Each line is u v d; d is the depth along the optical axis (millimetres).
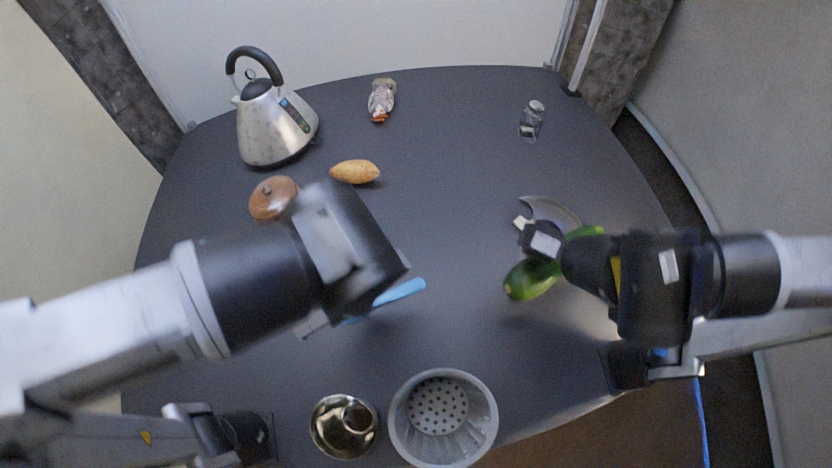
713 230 800
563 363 371
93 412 78
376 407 353
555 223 482
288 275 111
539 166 564
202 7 395
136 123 651
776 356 407
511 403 349
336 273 127
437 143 598
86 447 54
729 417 584
